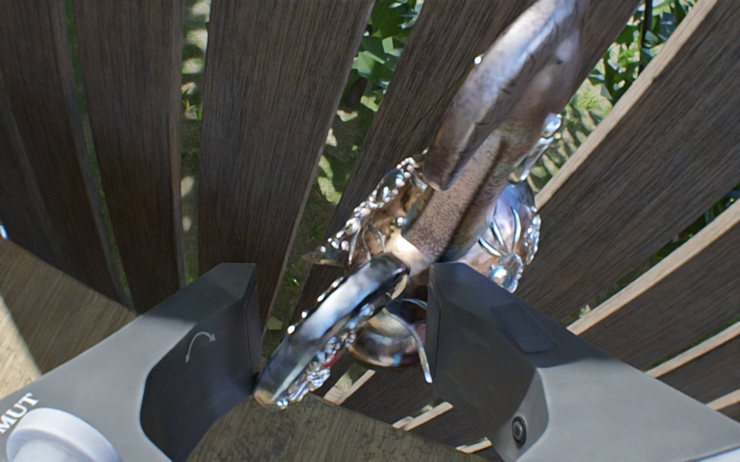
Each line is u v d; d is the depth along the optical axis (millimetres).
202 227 495
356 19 268
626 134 266
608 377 84
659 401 76
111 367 85
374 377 655
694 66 217
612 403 77
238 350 115
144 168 451
